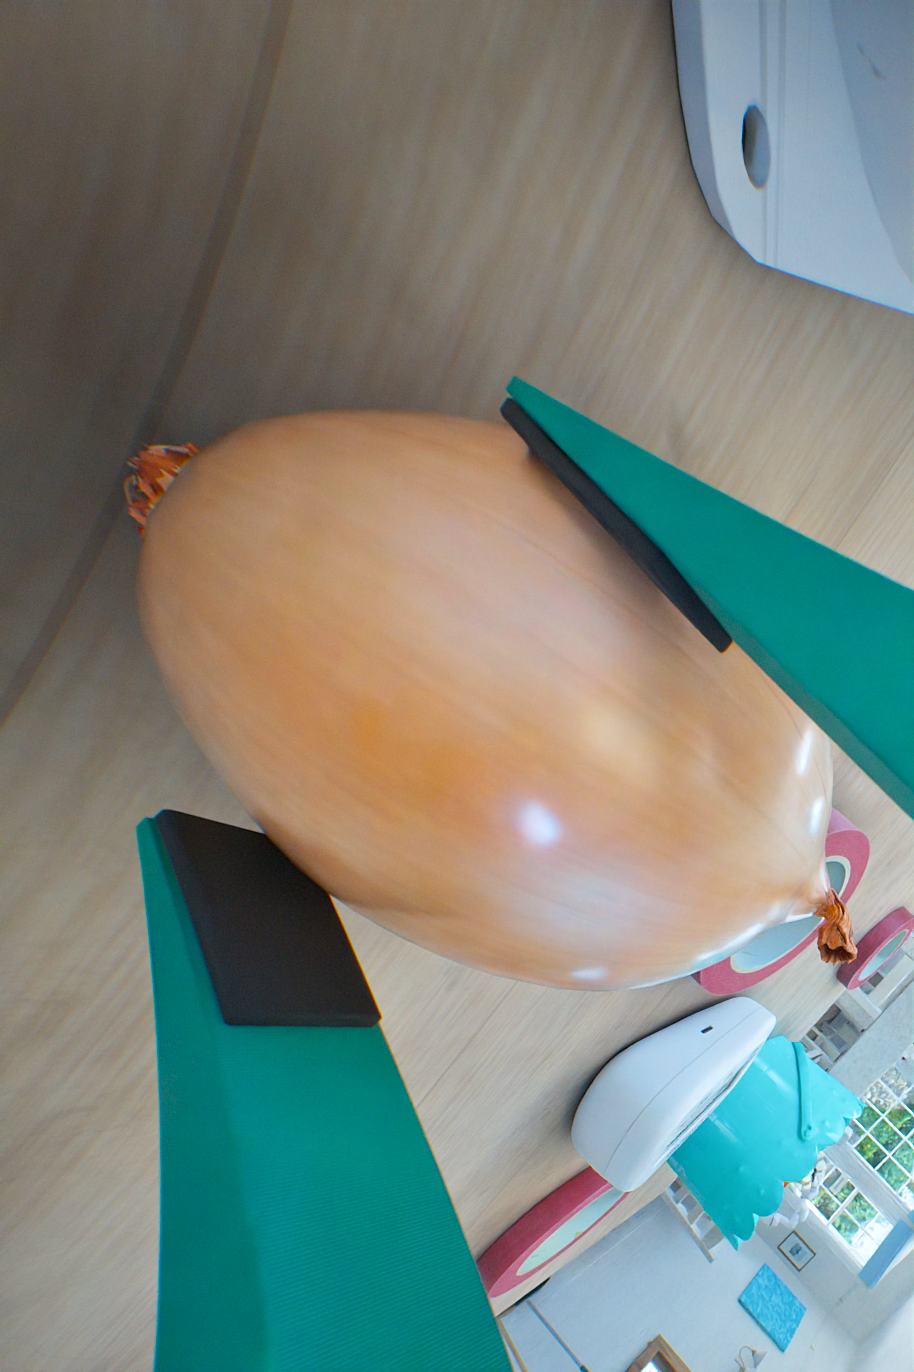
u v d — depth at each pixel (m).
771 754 0.067
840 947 0.098
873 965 0.586
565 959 0.067
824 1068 5.067
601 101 0.069
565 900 0.059
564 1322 3.895
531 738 0.051
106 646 0.069
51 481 0.061
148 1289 0.151
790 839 0.076
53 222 0.054
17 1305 0.129
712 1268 5.063
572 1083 0.245
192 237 0.058
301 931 0.059
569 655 0.051
